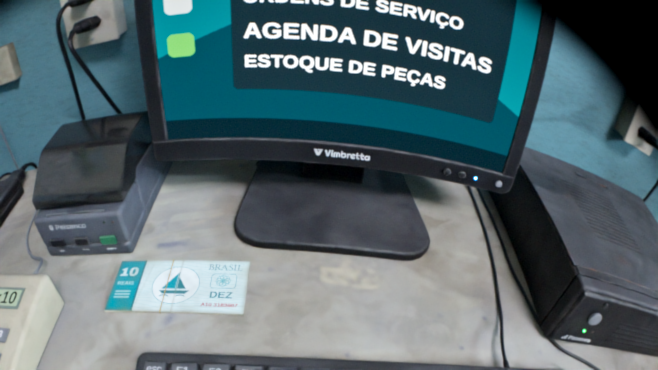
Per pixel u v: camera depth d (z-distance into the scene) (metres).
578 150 0.439
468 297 0.389
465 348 0.359
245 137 0.353
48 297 0.352
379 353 0.357
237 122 0.340
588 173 0.398
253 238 0.408
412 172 0.361
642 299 0.283
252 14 0.244
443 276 0.402
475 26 0.216
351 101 0.310
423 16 0.223
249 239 0.410
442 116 0.305
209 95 0.316
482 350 0.358
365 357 0.355
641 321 0.296
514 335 0.366
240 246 0.421
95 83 0.382
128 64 0.434
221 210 0.451
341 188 0.450
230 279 0.394
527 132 0.290
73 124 0.519
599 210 0.351
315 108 0.321
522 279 0.404
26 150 0.554
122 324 0.375
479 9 0.200
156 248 0.423
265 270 0.404
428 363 0.331
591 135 0.404
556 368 0.347
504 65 0.241
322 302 0.384
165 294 0.387
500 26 0.207
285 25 0.252
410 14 0.224
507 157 0.322
